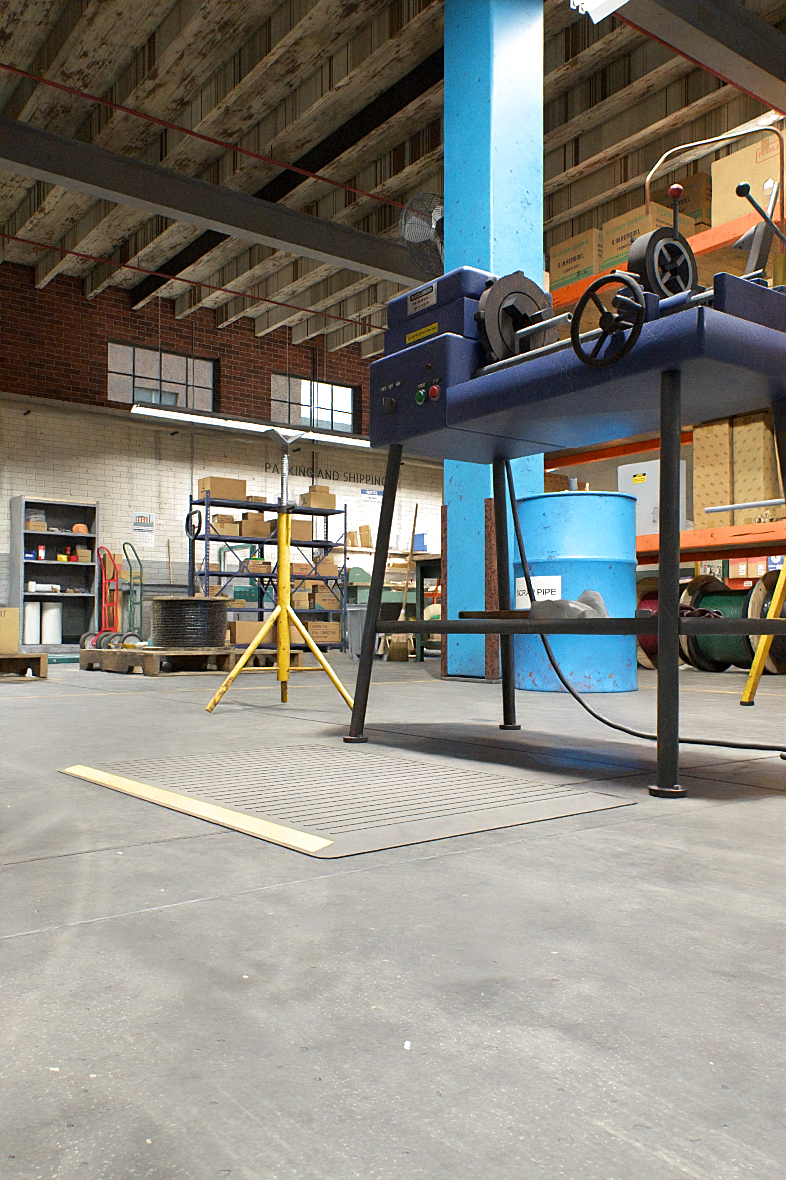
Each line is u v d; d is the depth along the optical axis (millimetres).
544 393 1837
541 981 715
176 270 11217
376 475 14672
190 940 808
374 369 2320
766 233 1880
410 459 14882
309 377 14179
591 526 4095
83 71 7609
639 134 8053
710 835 1229
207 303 12874
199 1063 581
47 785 1616
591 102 7643
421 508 15191
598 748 2133
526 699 3657
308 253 9672
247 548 12409
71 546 11795
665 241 1842
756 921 867
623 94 7462
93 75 7661
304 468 13885
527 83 5036
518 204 4970
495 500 2491
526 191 5008
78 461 11892
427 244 5427
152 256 11283
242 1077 563
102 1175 464
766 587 5761
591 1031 628
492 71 4895
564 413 1955
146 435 12440
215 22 6991
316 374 14068
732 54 6394
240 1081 558
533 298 2216
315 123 8339
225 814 1315
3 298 11424
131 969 740
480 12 4963
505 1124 510
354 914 881
